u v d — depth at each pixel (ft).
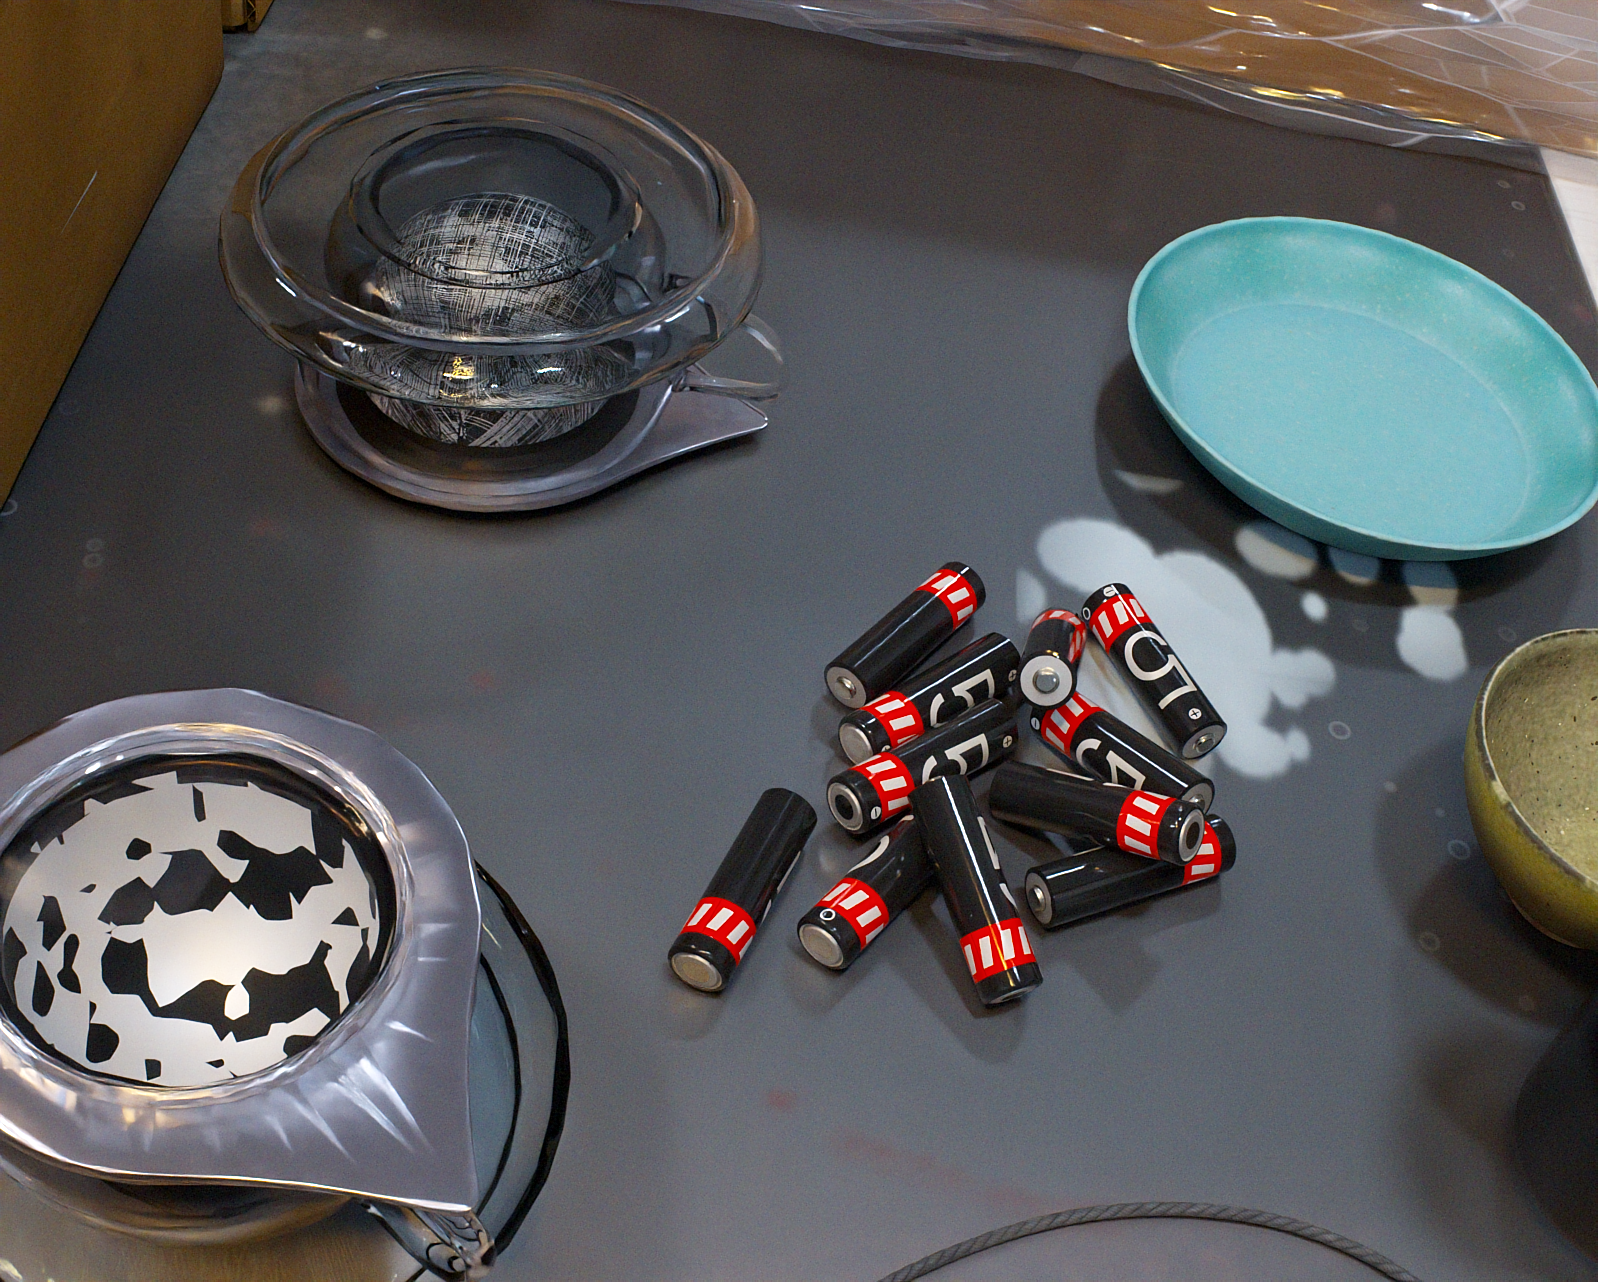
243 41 2.105
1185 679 1.563
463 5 2.209
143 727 1.192
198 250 1.844
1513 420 1.909
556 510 1.665
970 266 1.983
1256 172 2.187
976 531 1.717
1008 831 1.496
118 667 1.486
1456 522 1.791
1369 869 1.516
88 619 1.514
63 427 1.656
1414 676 1.669
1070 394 1.864
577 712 1.519
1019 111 2.203
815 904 1.389
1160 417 1.859
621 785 1.477
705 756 1.507
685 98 2.128
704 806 1.474
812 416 1.791
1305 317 1.978
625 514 1.673
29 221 1.526
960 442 1.794
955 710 1.532
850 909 1.372
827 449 1.763
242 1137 1.016
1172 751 1.571
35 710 1.446
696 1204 1.252
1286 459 1.817
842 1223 1.256
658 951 1.381
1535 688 1.523
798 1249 1.240
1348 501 1.789
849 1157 1.290
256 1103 1.031
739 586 1.633
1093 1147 1.318
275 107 2.023
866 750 1.494
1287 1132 1.345
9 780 1.150
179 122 1.905
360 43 2.128
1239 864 1.503
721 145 2.073
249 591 1.557
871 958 1.401
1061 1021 1.385
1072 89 2.254
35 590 1.527
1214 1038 1.391
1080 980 1.411
